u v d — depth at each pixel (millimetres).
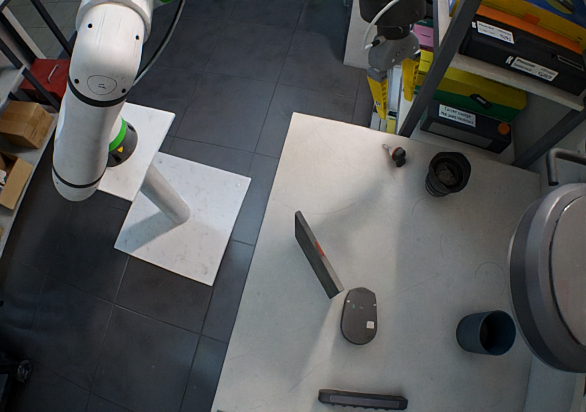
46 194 1709
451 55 534
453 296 618
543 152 679
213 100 1873
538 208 237
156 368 1392
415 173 711
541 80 522
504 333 529
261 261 657
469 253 646
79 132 534
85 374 1374
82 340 1433
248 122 1814
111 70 417
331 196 699
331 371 581
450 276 632
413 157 725
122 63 423
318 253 511
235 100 1868
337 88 1877
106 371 1383
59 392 1336
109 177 952
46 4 2353
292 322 615
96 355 1409
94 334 1444
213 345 1428
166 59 2003
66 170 631
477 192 692
